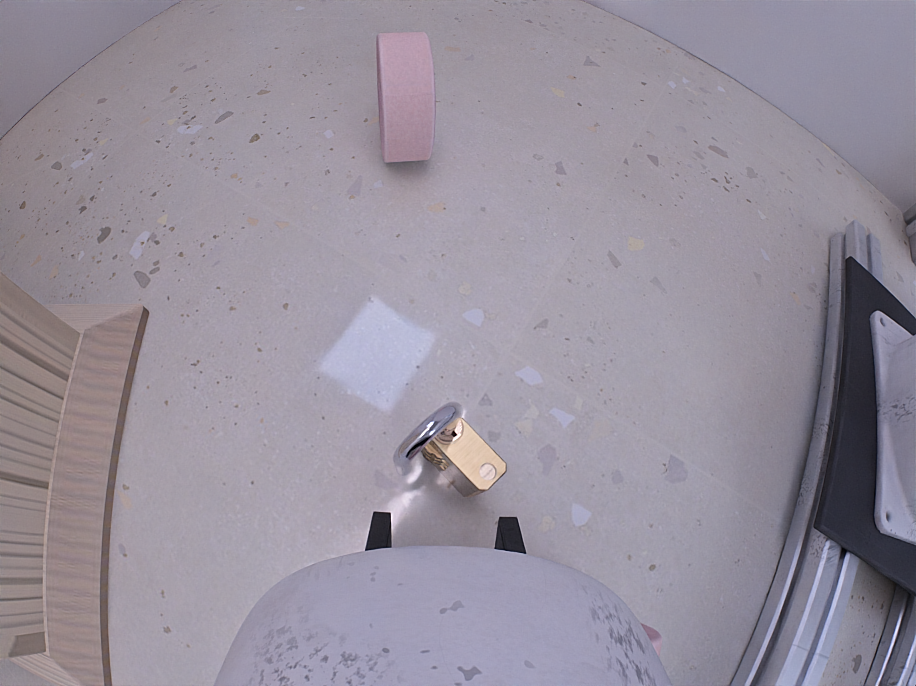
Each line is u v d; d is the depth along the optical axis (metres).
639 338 0.207
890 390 0.162
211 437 0.165
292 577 0.063
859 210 0.292
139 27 0.283
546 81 0.283
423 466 0.172
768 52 0.296
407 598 0.052
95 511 0.138
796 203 0.274
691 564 0.167
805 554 0.159
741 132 0.299
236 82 0.252
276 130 0.236
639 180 0.253
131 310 0.173
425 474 0.171
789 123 0.326
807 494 0.176
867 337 0.186
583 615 0.054
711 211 0.252
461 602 0.052
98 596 0.126
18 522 0.107
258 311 0.189
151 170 0.216
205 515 0.153
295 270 0.200
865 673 0.144
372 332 0.192
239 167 0.222
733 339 0.215
